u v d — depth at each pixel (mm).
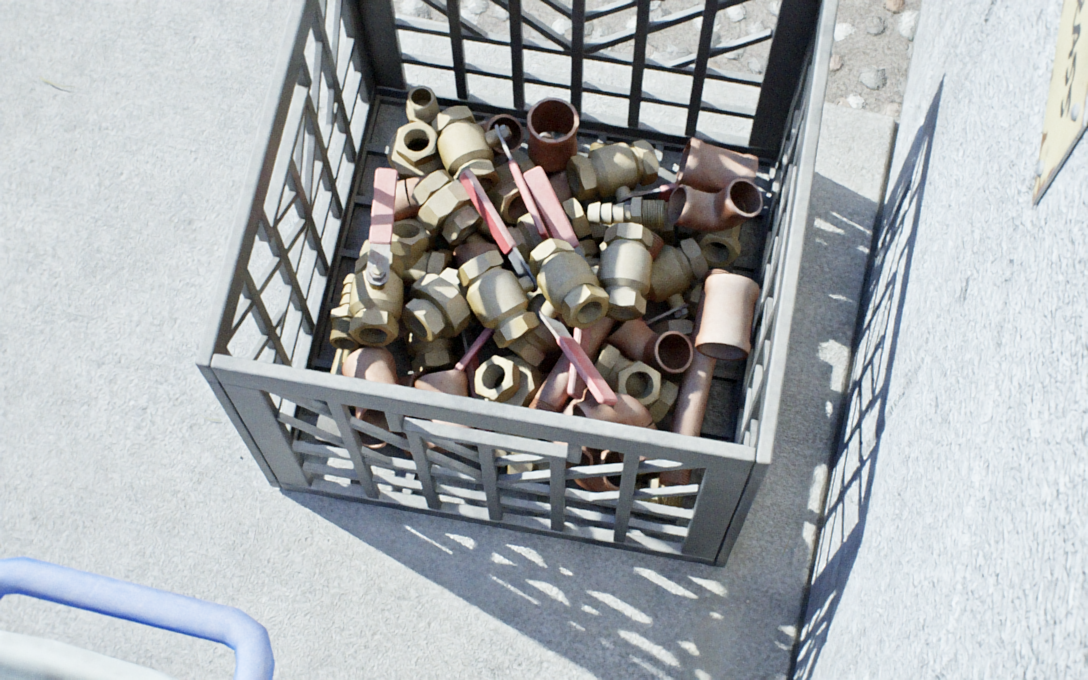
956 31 1093
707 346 1195
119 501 1237
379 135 1333
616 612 1209
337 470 1170
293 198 1124
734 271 1294
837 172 1321
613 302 1162
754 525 1229
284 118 1051
